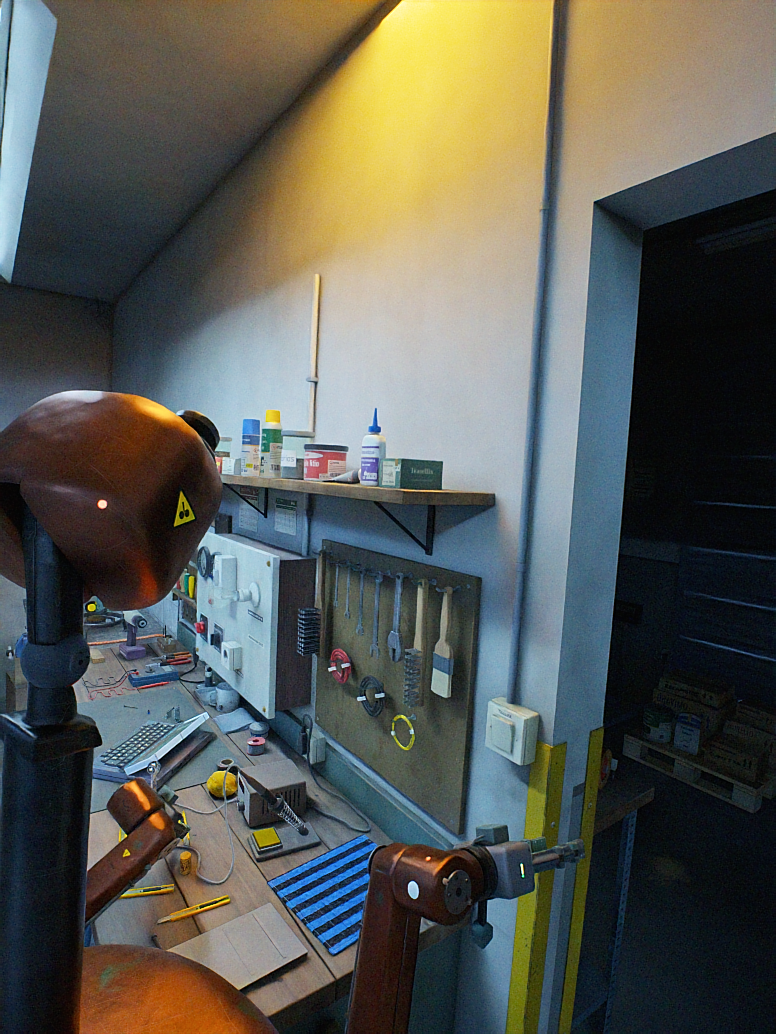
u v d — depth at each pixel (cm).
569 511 92.3
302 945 96.6
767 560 361.5
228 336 216.9
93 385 405.2
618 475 99.1
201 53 152.0
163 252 294.6
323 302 157.2
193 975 49.9
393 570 128.9
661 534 423.9
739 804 305.2
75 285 367.9
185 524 35.2
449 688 109.4
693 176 78.5
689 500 398.2
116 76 162.3
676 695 362.9
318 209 159.2
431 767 118.6
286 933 99.0
